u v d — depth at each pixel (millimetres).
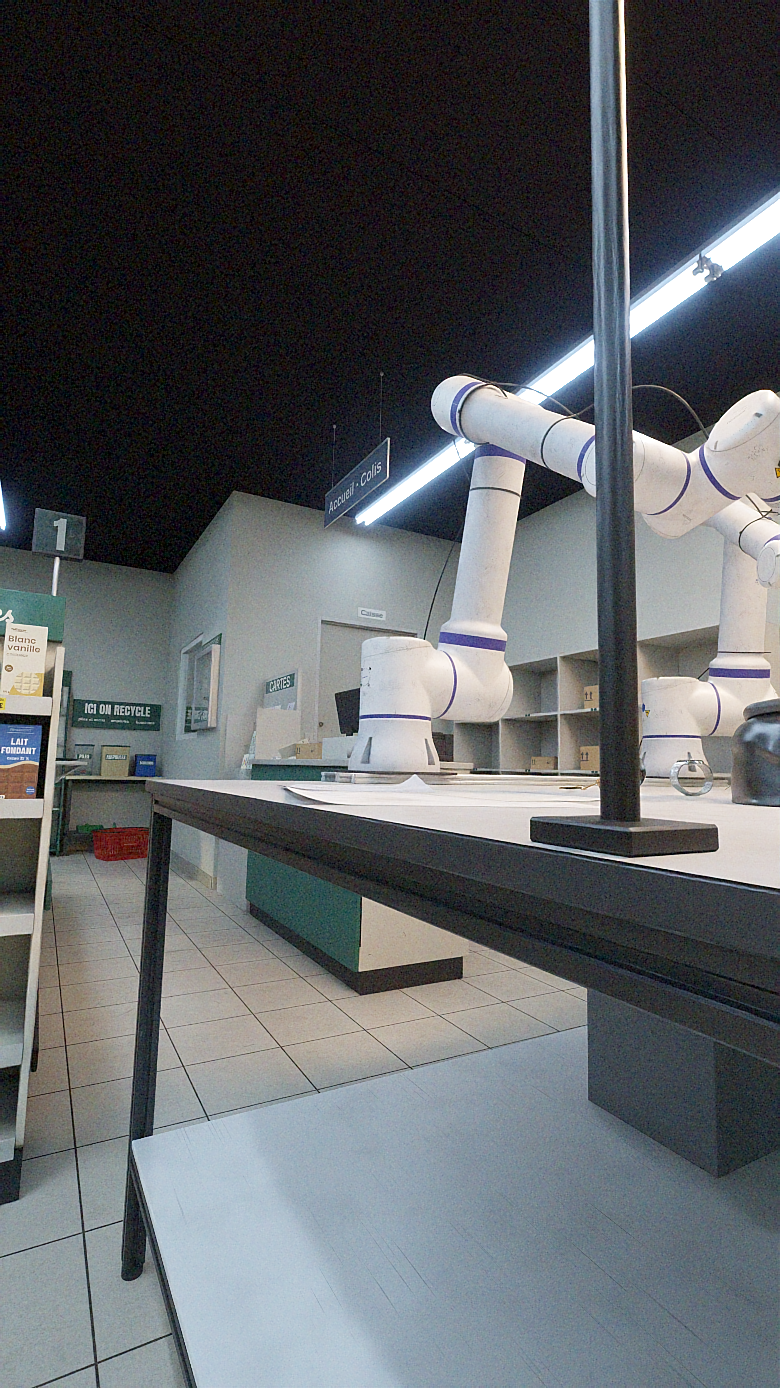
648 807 637
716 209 2322
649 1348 733
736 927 205
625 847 256
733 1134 1071
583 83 1907
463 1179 1027
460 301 2807
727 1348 736
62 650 1412
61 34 1811
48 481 4725
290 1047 2011
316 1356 714
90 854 6026
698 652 3705
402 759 1290
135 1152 1079
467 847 330
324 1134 1144
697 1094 1084
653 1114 1154
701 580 3739
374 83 1921
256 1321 757
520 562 5206
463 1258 862
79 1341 977
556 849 278
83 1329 998
